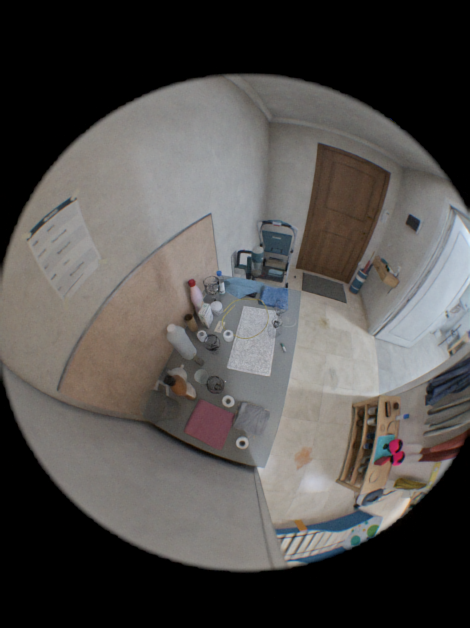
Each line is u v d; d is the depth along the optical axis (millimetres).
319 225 1789
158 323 541
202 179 480
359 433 979
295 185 1425
